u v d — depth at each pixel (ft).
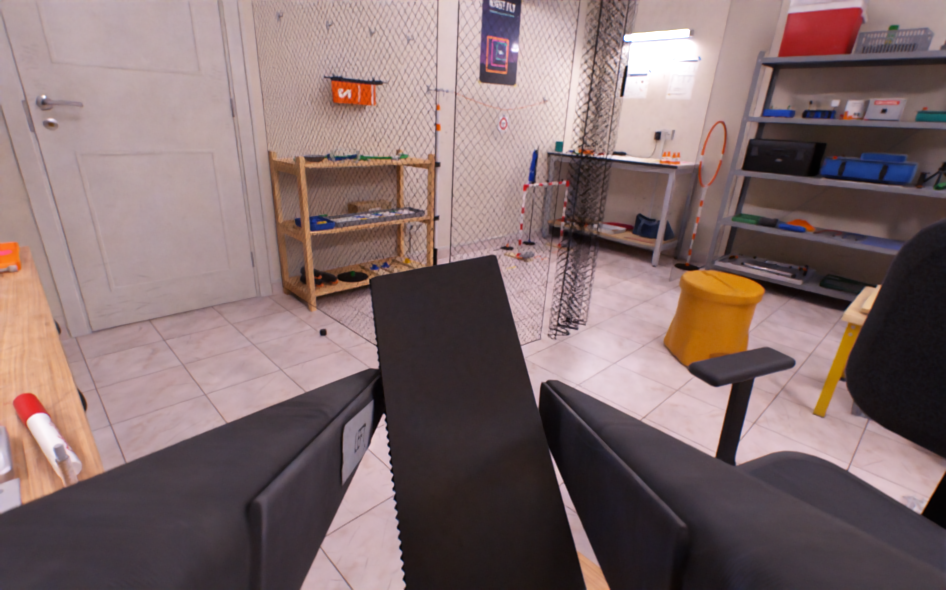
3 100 6.047
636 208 14.041
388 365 0.310
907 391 2.697
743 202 11.885
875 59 9.066
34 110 6.296
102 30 6.518
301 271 8.518
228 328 7.887
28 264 2.602
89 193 6.947
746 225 10.806
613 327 8.657
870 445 5.711
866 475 5.203
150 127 7.221
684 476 0.172
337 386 0.290
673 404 6.353
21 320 1.954
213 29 7.396
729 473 0.178
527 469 0.276
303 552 0.178
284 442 0.183
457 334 0.318
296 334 7.795
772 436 5.789
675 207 13.206
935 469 5.351
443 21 10.213
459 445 0.284
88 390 6.033
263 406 5.885
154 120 7.229
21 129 6.239
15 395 1.467
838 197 10.554
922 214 9.639
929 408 2.611
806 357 7.867
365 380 0.320
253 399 6.015
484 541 0.259
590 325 8.694
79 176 6.820
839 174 9.497
